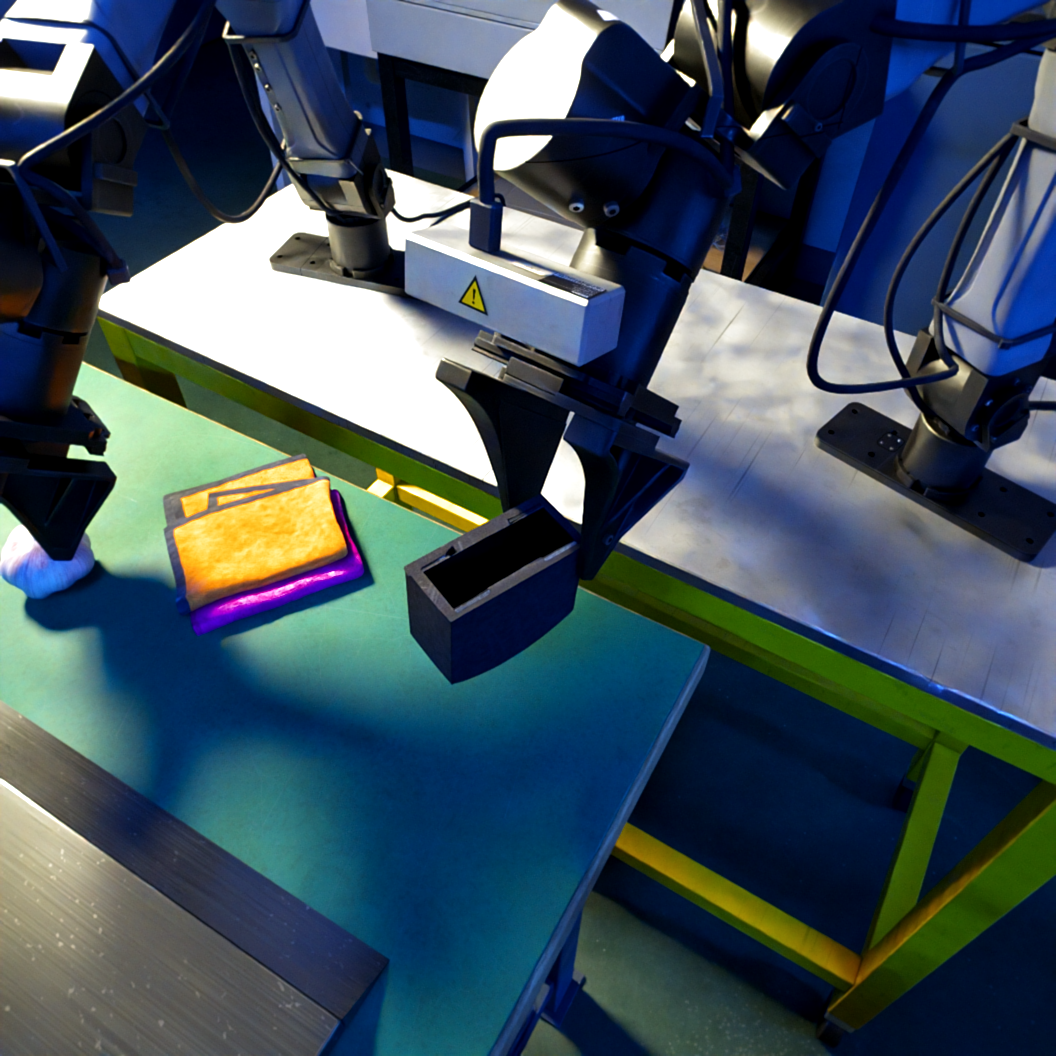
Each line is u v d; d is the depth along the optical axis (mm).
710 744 1417
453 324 878
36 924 431
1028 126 510
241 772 503
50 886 443
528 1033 996
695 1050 1123
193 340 854
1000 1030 1143
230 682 544
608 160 332
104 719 525
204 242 978
